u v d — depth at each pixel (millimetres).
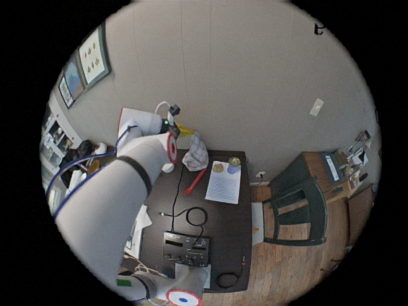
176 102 443
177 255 284
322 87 243
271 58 239
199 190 534
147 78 325
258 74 311
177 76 338
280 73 281
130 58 222
